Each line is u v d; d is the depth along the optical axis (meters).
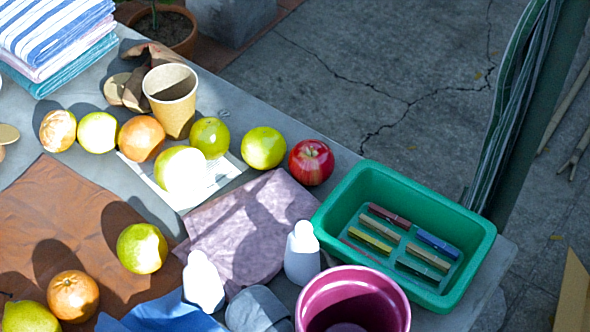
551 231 2.037
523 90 1.243
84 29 1.253
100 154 1.179
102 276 1.028
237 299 0.952
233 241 1.034
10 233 1.073
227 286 0.994
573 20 1.094
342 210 1.063
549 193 2.128
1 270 1.029
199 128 1.124
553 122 2.279
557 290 1.909
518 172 1.396
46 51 1.195
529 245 2.006
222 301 0.983
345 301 0.945
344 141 2.255
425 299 0.934
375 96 2.384
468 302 1.006
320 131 2.281
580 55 2.538
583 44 2.579
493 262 1.050
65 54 1.245
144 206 1.112
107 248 1.060
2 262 1.038
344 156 1.181
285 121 1.229
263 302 0.943
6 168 1.157
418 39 2.573
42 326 0.904
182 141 1.197
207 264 0.918
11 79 1.295
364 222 1.087
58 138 1.137
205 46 2.537
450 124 2.306
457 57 2.514
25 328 0.895
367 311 0.947
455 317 0.991
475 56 2.520
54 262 1.041
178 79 1.179
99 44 1.313
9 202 1.111
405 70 2.467
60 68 1.253
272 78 2.434
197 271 0.900
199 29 2.590
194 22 2.293
